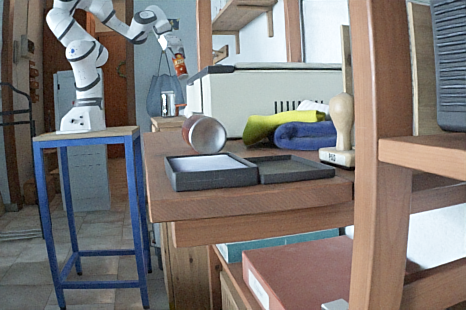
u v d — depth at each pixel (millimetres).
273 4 1415
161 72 3299
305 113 570
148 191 325
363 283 309
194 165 359
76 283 1480
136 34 1771
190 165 360
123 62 6457
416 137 278
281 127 562
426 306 332
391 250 303
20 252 2140
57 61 4438
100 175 3169
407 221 303
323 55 1075
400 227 302
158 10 1790
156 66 3283
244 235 360
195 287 1366
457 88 235
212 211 299
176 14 3270
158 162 488
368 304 305
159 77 3247
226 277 1123
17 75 3419
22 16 3481
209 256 1182
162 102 1688
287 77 738
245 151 566
